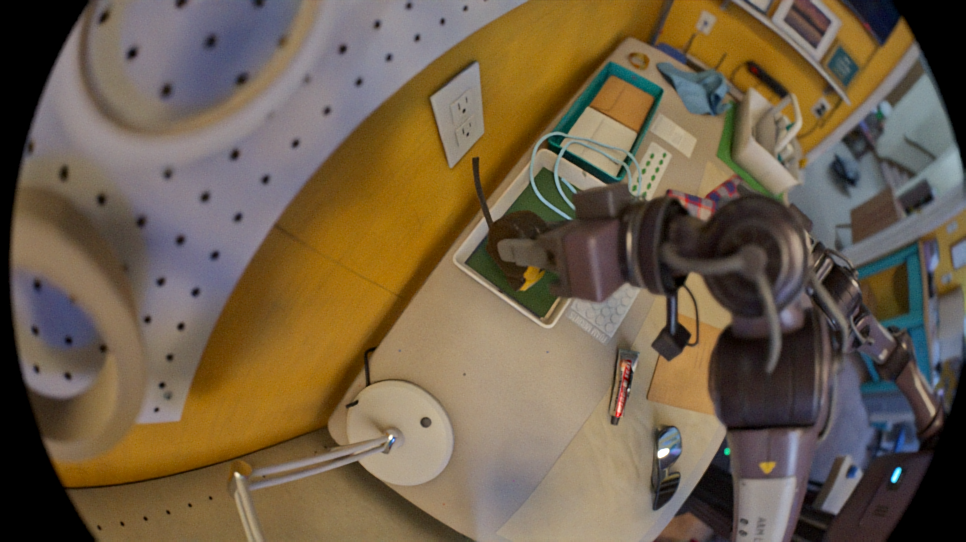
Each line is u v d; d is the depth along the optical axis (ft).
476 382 1.290
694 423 1.162
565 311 1.367
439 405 1.226
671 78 1.842
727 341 0.421
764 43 2.044
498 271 1.400
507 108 1.227
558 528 1.051
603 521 1.045
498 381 1.289
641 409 1.211
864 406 2.456
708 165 1.584
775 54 2.032
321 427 1.381
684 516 2.736
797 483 0.236
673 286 0.533
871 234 2.451
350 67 0.400
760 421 0.323
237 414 0.654
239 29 0.189
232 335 0.547
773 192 1.469
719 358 0.416
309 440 1.181
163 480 0.298
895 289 1.812
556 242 0.612
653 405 1.212
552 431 1.212
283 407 0.919
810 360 0.252
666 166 1.580
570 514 1.073
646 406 1.214
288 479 0.537
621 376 1.214
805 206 4.107
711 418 1.158
